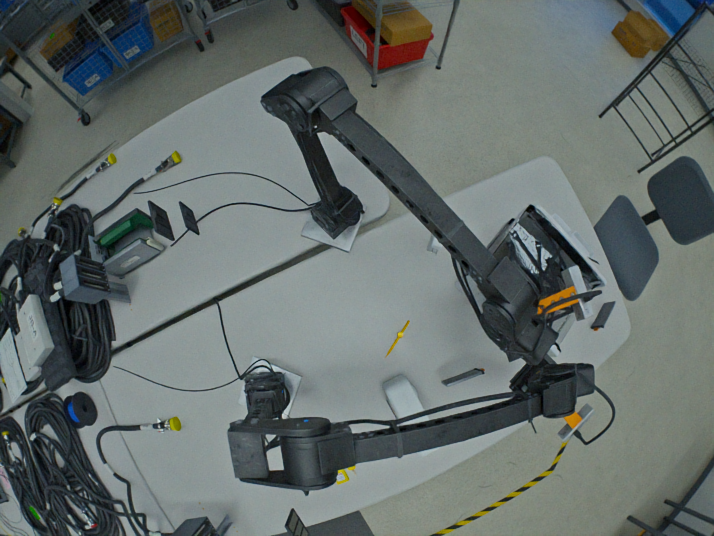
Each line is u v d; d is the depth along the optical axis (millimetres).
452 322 919
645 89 1991
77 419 781
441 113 1863
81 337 847
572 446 1492
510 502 1447
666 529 1116
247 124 1042
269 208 985
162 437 863
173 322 1664
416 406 767
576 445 1491
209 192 1000
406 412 765
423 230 966
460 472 1501
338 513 820
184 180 1011
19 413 851
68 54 1307
